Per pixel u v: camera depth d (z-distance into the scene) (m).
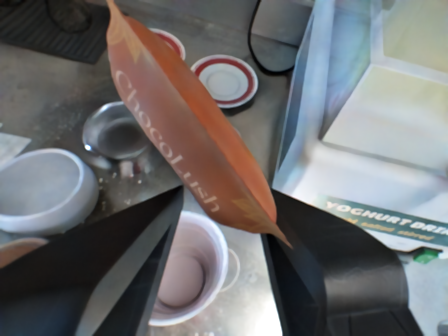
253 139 0.523
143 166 0.457
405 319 0.069
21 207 0.382
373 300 0.070
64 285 0.061
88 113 0.480
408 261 0.477
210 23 0.643
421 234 0.393
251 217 0.093
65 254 0.071
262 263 0.426
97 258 0.070
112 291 0.068
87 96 0.494
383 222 0.377
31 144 0.438
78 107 0.481
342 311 0.068
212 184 0.094
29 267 0.067
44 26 0.534
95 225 0.087
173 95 0.084
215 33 0.632
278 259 0.112
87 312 0.059
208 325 0.376
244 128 0.530
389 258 0.074
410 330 0.067
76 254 0.071
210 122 0.094
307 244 0.080
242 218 0.096
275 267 0.109
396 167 0.289
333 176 0.299
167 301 0.375
